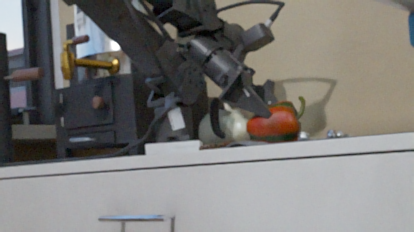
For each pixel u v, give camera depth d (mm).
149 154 1094
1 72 1318
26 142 1617
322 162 823
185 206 952
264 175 873
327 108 1305
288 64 1359
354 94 1272
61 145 1370
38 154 1686
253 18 1411
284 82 1364
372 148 789
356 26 1271
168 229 971
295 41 1350
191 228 945
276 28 1377
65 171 1113
